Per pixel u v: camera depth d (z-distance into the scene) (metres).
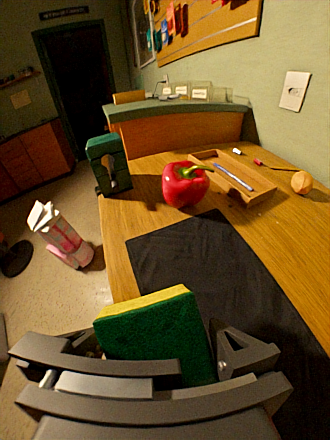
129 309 0.083
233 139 0.546
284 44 0.216
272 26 0.208
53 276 0.926
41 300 0.790
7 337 0.571
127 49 1.374
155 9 0.515
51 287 0.864
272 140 0.426
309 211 0.229
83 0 0.779
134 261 0.192
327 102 0.209
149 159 0.404
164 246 0.206
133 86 1.761
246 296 0.147
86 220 1.321
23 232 1.266
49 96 1.472
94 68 3.734
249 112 0.462
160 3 0.469
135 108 0.354
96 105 4.770
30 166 1.607
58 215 0.755
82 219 1.335
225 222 0.226
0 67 0.898
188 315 0.081
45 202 1.612
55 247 0.858
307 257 0.166
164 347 0.074
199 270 0.177
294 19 0.158
